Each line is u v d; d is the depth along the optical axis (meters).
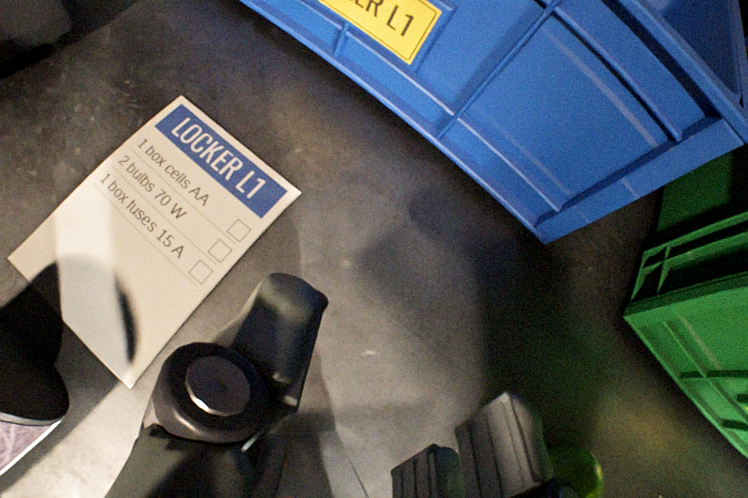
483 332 0.238
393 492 0.097
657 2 0.288
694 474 0.263
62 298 0.163
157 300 0.182
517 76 0.192
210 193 0.209
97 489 0.142
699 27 0.204
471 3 0.174
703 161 0.142
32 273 0.161
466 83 0.217
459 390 0.221
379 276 0.228
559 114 0.193
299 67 0.259
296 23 0.253
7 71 0.188
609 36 0.142
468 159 0.259
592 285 0.282
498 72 0.198
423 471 0.091
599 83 0.164
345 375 0.204
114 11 0.227
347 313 0.215
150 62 0.224
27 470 0.135
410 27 0.198
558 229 0.244
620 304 0.288
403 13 0.192
